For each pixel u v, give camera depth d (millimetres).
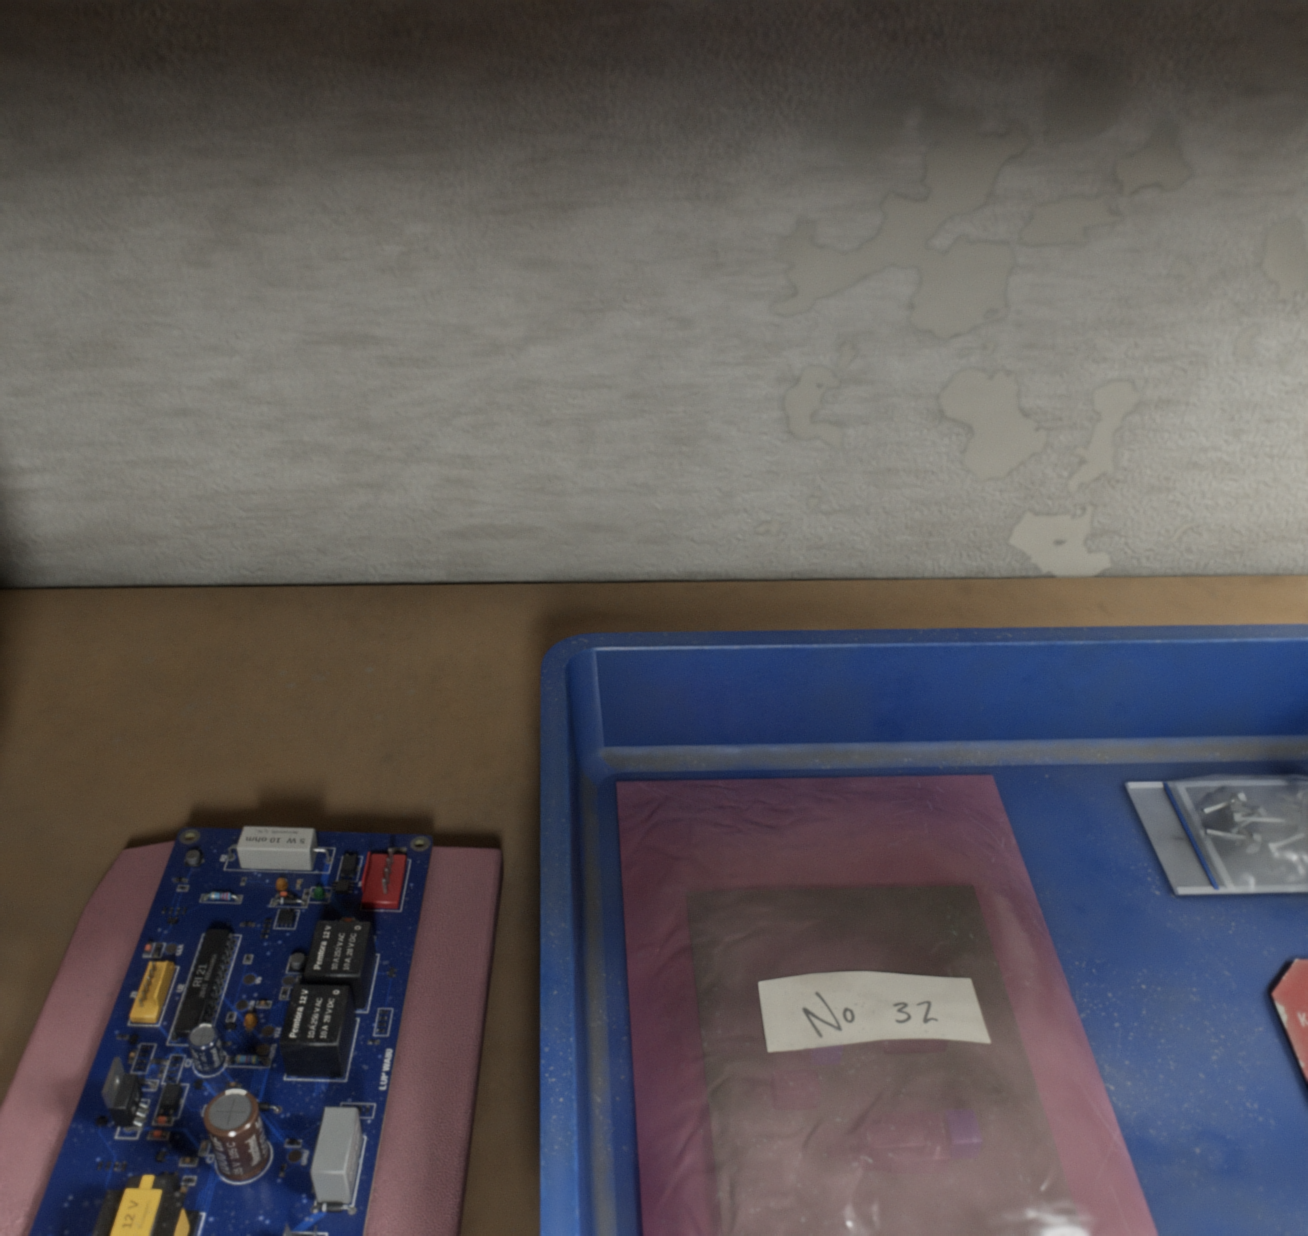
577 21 445
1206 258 506
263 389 521
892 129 472
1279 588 581
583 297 504
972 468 558
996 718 486
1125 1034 403
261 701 512
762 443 546
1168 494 571
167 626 545
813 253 497
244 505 552
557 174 476
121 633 541
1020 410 542
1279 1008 409
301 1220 341
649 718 479
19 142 460
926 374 531
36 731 497
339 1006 371
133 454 536
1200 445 556
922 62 458
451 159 471
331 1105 366
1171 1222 359
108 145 462
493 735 500
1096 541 584
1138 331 524
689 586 573
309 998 373
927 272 504
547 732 429
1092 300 515
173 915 414
